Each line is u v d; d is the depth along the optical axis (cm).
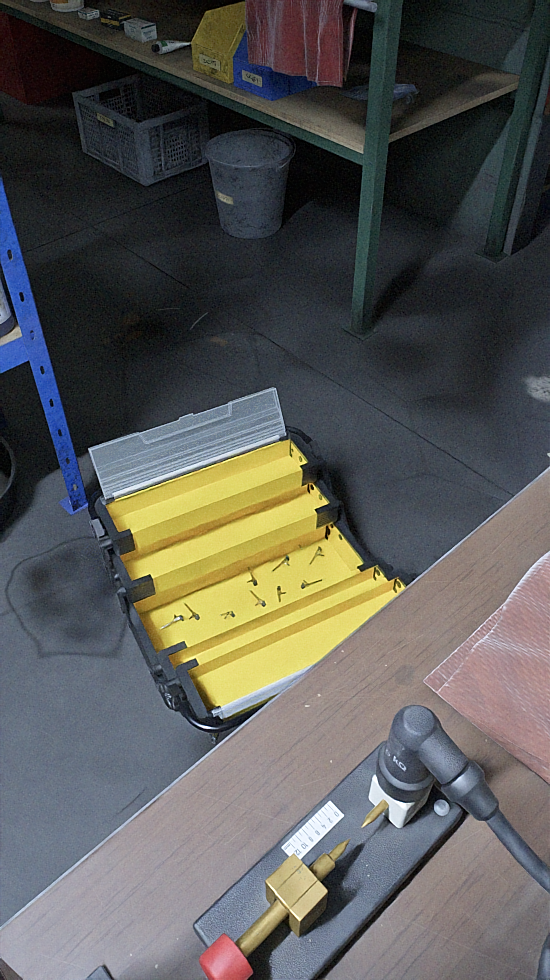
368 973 31.2
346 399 190.2
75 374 197.6
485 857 34.2
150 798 122.2
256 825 35.2
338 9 152.5
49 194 267.9
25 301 128.6
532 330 210.2
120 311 217.5
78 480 160.3
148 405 189.0
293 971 30.4
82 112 278.1
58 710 132.7
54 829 118.9
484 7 204.8
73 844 117.4
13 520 163.1
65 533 160.5
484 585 44.6
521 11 197.9
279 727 38.6
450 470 172.9
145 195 267.0
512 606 42.1
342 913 31.8
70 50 325.1
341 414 186.3
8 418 185.8
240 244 243.3
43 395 141.9
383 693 39.8
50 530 161.1
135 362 201.0
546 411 186.8
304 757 37.5
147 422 184.6
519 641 41.0
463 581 44.8
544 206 260.2
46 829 118.9
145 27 223.8
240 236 245.1
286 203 262.5
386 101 165.8
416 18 221.1
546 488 49.9
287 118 188.0
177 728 130.4
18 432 182.3
